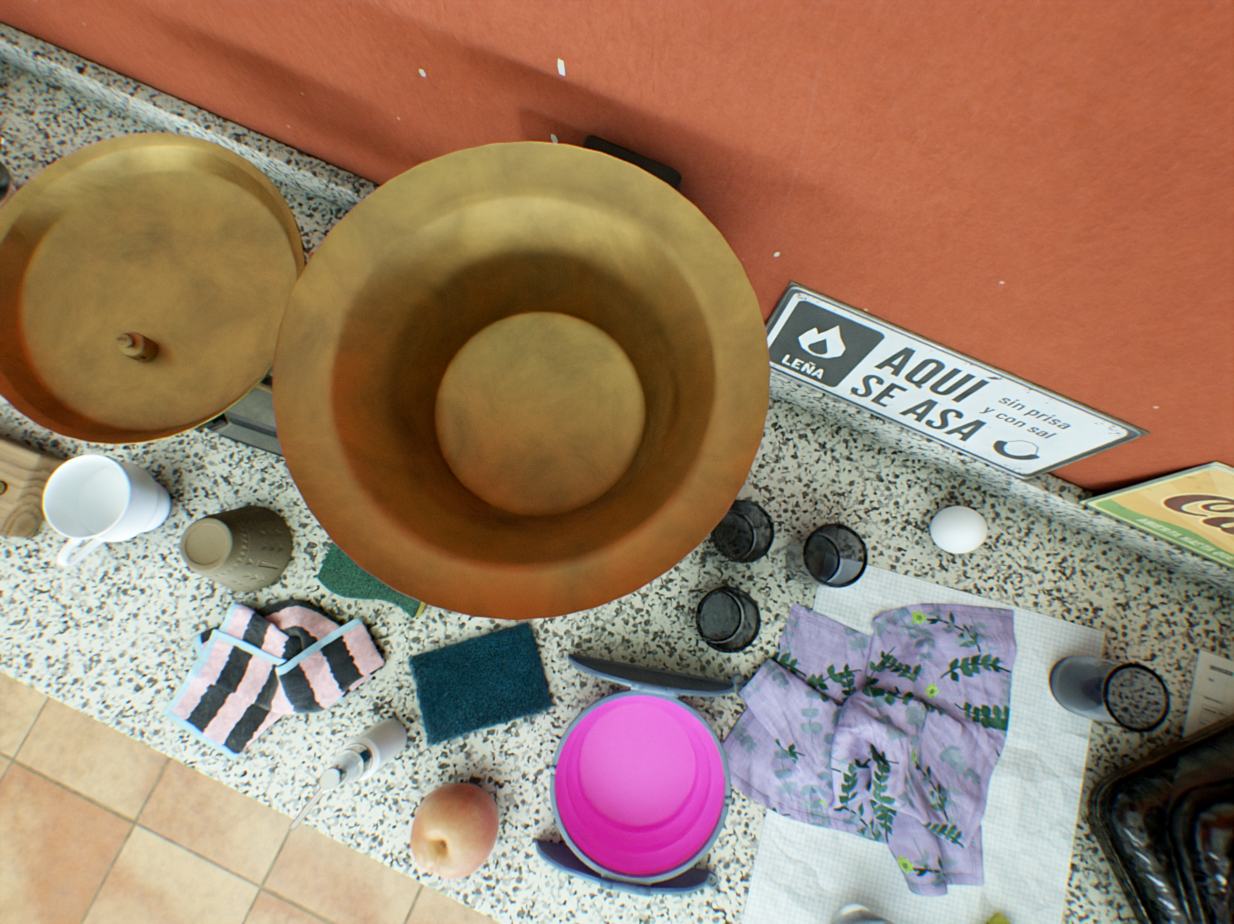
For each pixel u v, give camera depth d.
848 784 0.632
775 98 0.366
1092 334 0.436
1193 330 0.394
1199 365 0.420
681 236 0.408
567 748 0.614
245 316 0.546
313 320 0.397
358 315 0.410
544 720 0.666
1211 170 0.298
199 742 0.659
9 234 0.531
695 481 0.385
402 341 0.438
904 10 0.290
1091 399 0.506
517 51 0.420
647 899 0.639
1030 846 0.649
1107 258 0.371
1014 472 0.651
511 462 0.490
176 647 0.674
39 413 0.504
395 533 0.378
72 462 0.624
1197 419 0.473
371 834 0.646
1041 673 0.676
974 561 0.696
